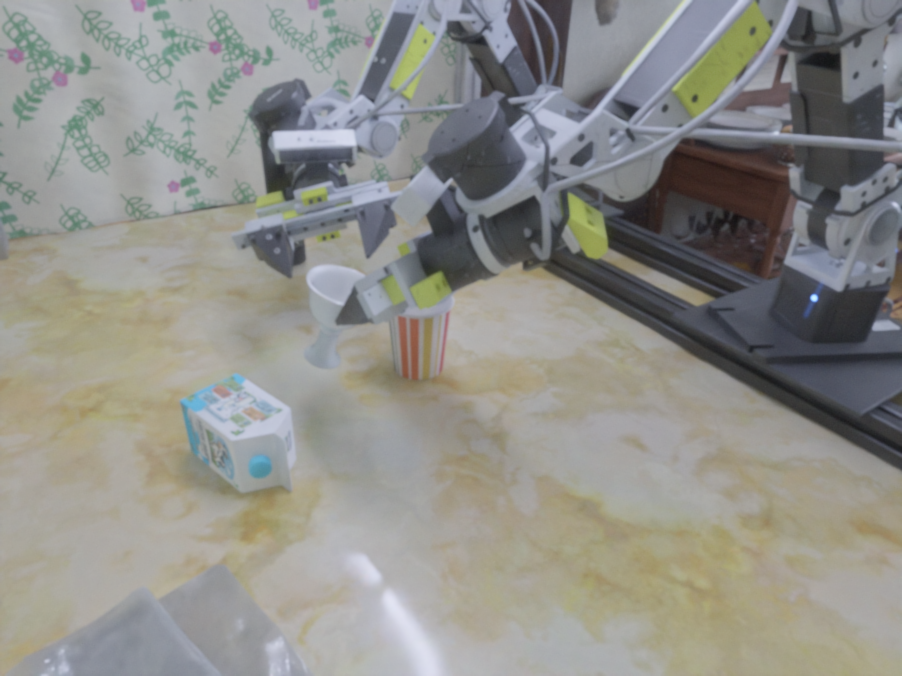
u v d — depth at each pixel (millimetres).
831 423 646
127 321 803
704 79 476
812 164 624
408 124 1327
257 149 1169
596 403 680
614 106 531
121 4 959
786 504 558
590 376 725
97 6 944
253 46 1087
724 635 445
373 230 680
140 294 867
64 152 1004
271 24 1087
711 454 613
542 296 897
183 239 1040
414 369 699
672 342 797
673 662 427
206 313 827
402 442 616
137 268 939
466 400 678
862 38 514
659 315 804
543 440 624
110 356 732
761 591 478
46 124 974
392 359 744
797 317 702
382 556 497
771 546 516
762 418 665
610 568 493
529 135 509
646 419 658
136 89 1019
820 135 593
